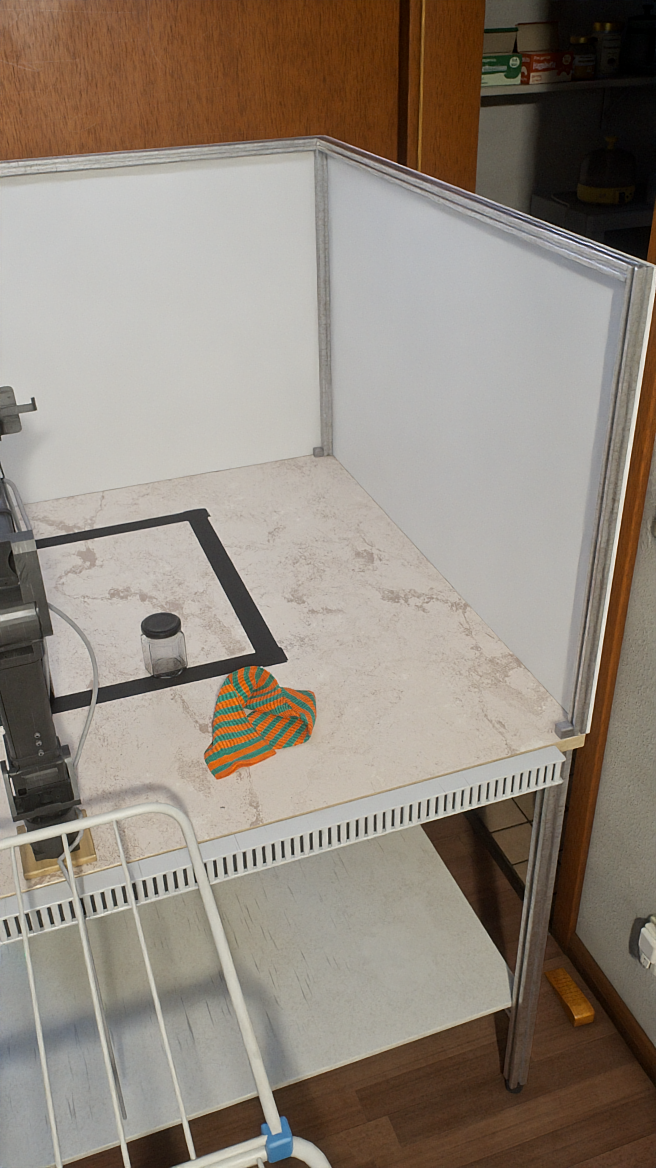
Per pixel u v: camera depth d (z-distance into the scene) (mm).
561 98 2940
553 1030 1976
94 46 1809
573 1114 1834
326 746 1412
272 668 1569
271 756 1397
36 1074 1676
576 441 1297
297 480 2123
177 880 1249
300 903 1965
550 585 1434
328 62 1952
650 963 1766
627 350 1127
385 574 1797
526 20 2798
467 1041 1960
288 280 2017
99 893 1211
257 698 1479
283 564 1834
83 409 2002
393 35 1967
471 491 1612
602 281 1178
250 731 1428
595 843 1943
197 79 1890
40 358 1925
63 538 1933
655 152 3123
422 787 1344
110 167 1804
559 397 1314
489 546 1591
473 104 2089
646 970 1853
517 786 1380
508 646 1598
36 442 2002
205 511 2014
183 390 2054
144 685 1539
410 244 1642
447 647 1606
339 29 1930
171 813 1113
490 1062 1922
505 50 2691
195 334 2006
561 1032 1972
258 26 1881
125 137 1898
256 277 1992
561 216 2879
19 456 2004
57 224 1820
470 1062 1923
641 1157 1766
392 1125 1824
